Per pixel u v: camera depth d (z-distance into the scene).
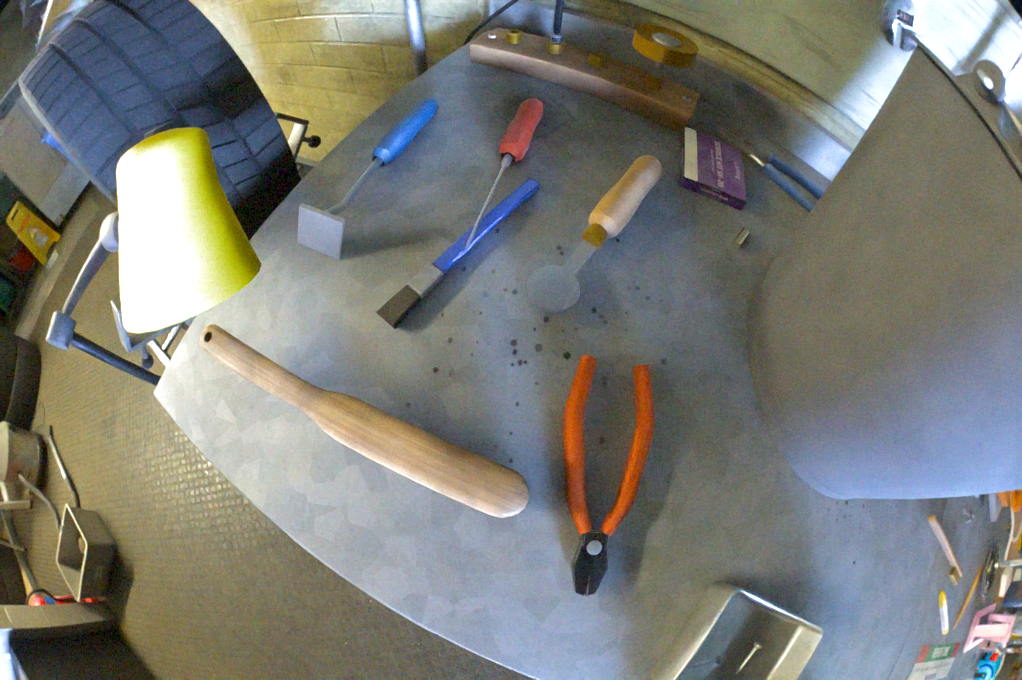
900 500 0.238
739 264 0.313
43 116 0.105
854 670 0.181
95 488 0.994
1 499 0.796
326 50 0.604
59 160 1.182
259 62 0.690
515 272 0.303
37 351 1.156
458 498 0.217
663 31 0.302
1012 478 0.059
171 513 1.012
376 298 0.295
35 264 1.441
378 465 0.255
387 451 0.224
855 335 0.156
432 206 0.324
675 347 0.286
